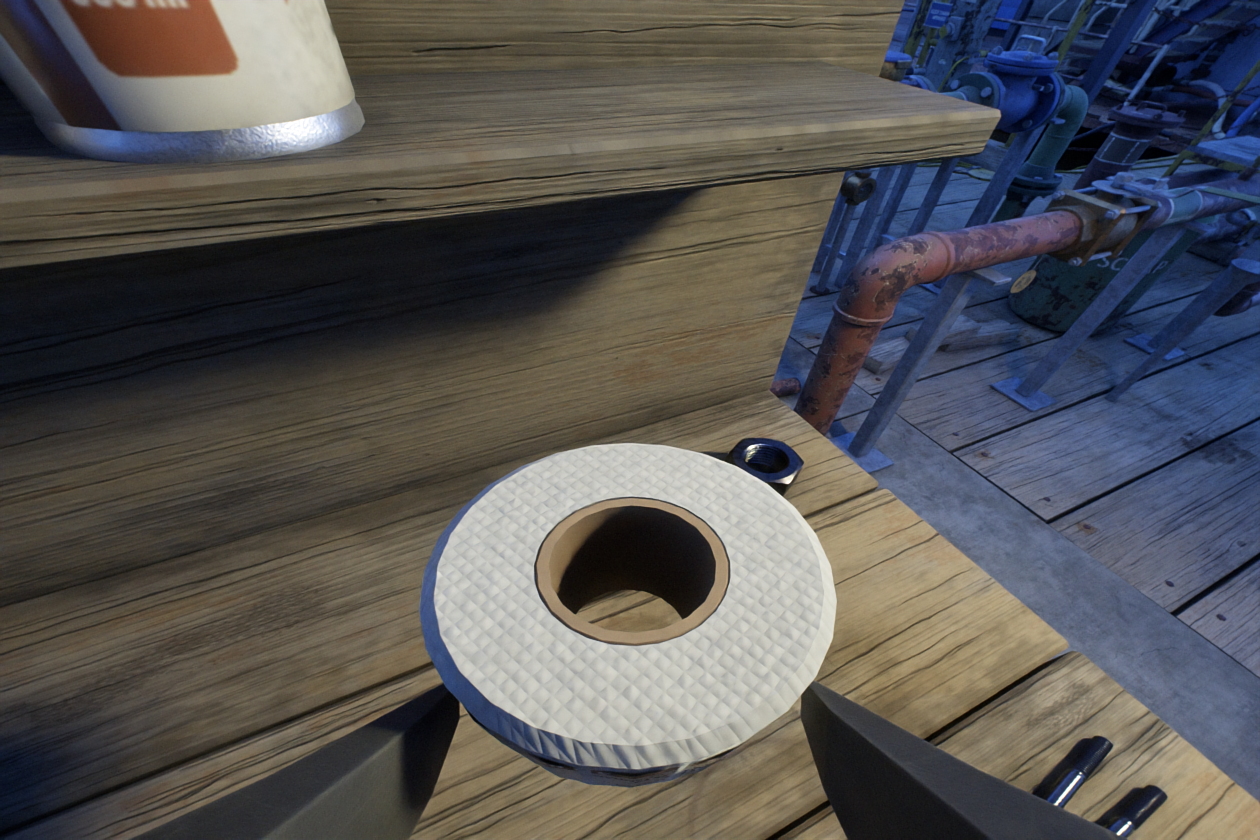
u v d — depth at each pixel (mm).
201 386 249
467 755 255
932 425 1672
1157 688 1108
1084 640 1176
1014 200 2074
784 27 240
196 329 229
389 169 129
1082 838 61
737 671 86
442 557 98
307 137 128
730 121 170
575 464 115
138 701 264
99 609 296
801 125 171
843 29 252
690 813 243
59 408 229
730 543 103
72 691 265
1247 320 2277
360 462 327
